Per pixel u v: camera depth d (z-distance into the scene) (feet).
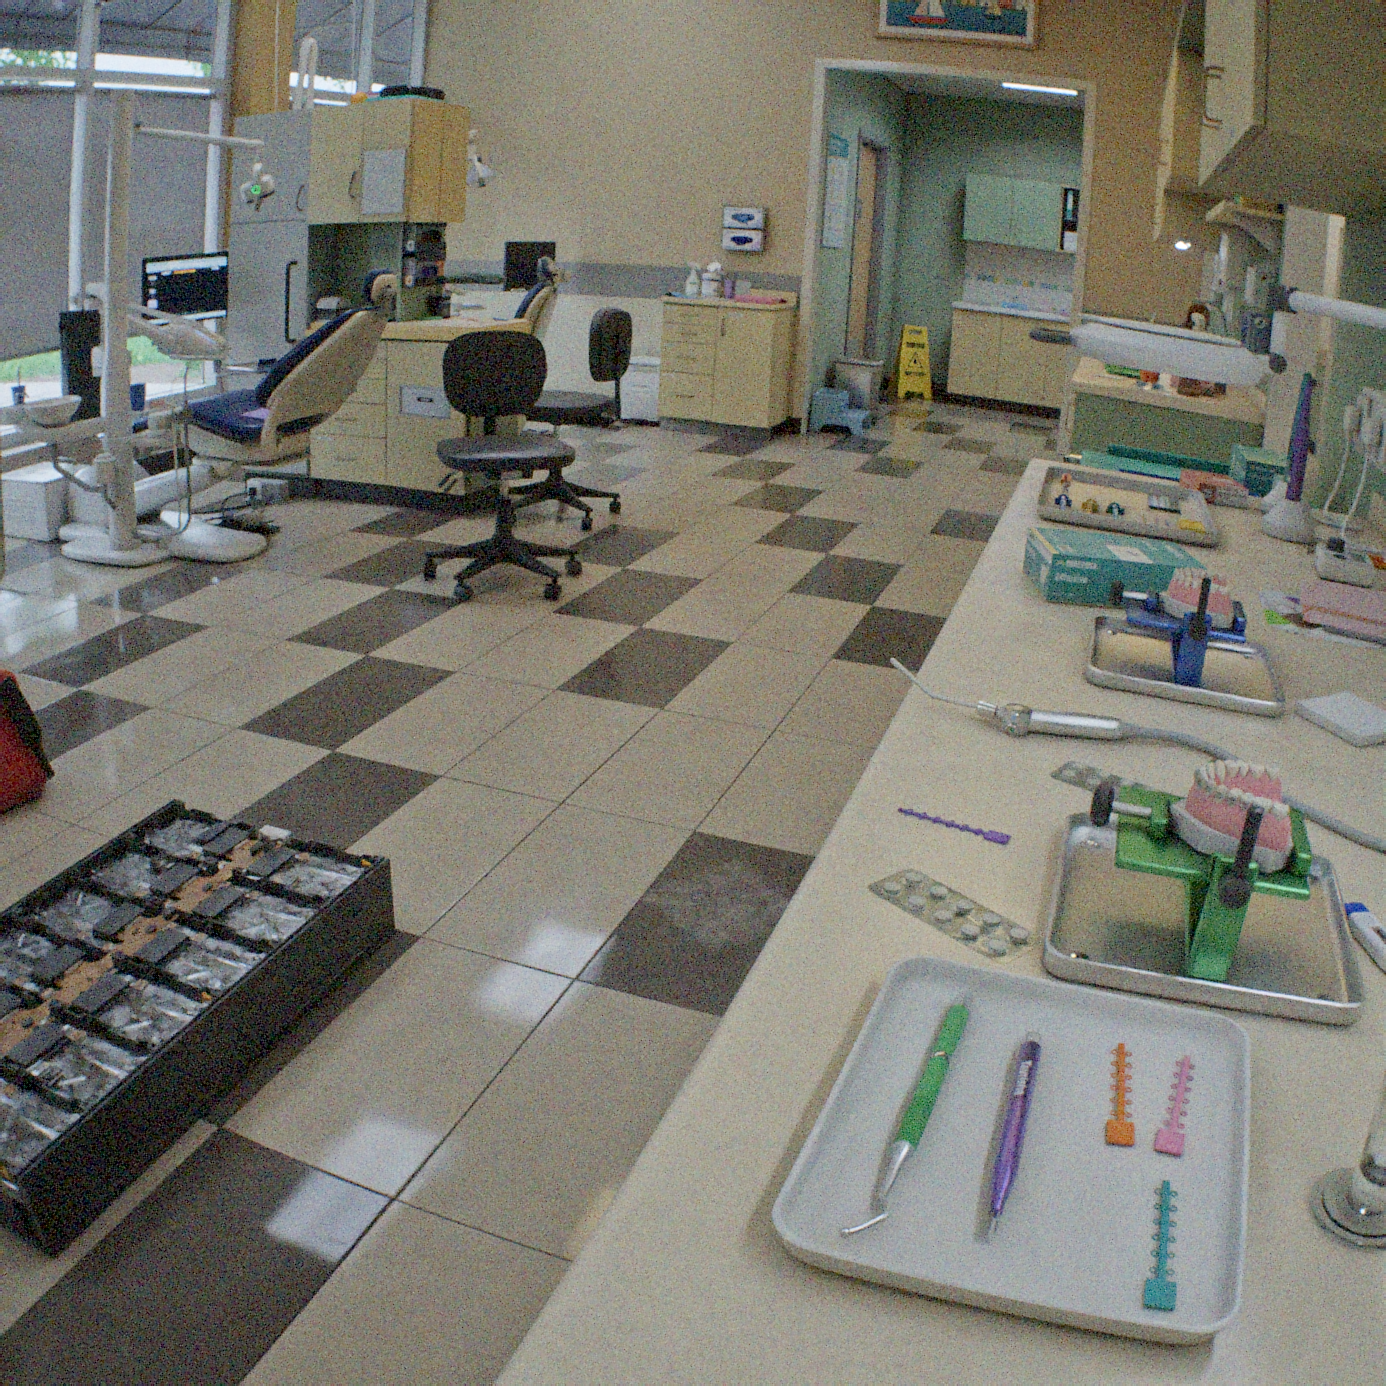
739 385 23.434
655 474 20.163
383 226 16.368
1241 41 4.504
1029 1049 1.608
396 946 6.999
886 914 2.022
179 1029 5.251
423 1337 4.324
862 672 11.777
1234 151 5.107
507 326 16.481
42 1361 3.816
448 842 8.223
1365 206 6.070
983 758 2.645
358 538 15.559
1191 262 20.978
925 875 2.148
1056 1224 1.327
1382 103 3.902
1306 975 1.833
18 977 5.536
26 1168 4.239
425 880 7.732
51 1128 4.552
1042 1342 1.161
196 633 11.880
